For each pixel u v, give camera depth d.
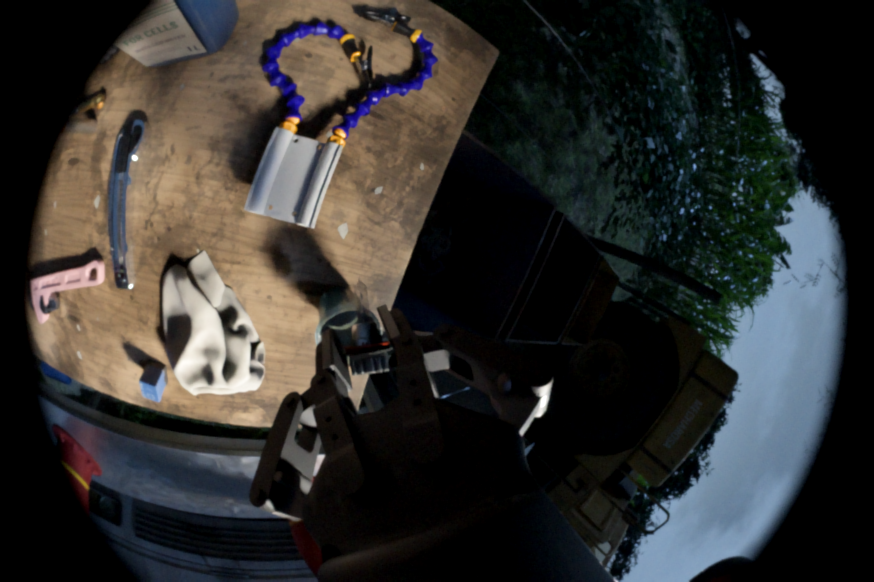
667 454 1.068
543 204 0.779
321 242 0.229
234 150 0.145
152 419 0.702
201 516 0.465
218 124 0.123
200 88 0.091
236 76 0.107
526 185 0.670
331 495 0.059
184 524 0.348
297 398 0.097
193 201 0.141
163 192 0.116
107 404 0.429
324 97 0.164
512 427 0.072
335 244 0.238
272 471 0.066
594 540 1.268
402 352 0.109
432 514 0.052
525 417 0.077
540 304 1.313
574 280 1.161
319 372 0.109
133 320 0.129
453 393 1.223
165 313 0.149
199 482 0.255
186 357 0.153
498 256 0.923
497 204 0.965
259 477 0.064
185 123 0.101
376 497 0.058
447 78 0.205
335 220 0.227
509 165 0.585
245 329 0.210
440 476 0.062
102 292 0.089
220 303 0.191
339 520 0.052
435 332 0.116
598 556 1.363
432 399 0.080
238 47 0.089
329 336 0.134
